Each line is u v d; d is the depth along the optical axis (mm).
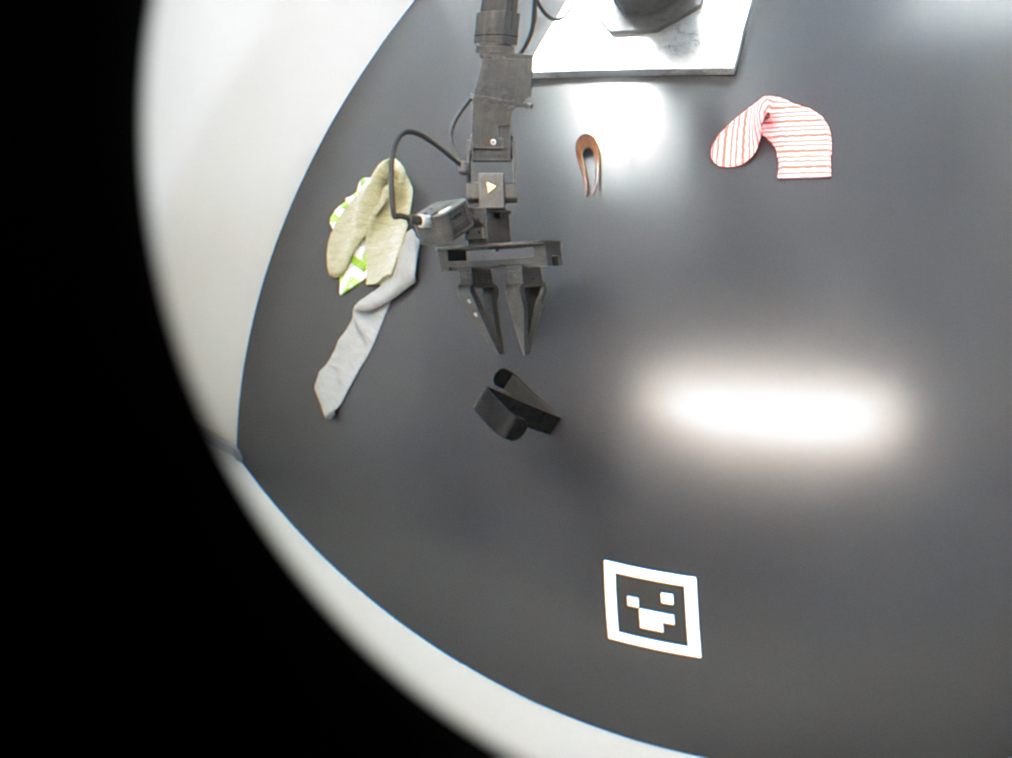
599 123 661
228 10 307
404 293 459
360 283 450
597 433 401
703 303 507
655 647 255
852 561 341
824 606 309
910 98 704
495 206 400
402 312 441
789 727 206
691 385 448
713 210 582
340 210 489
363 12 719
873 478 397
